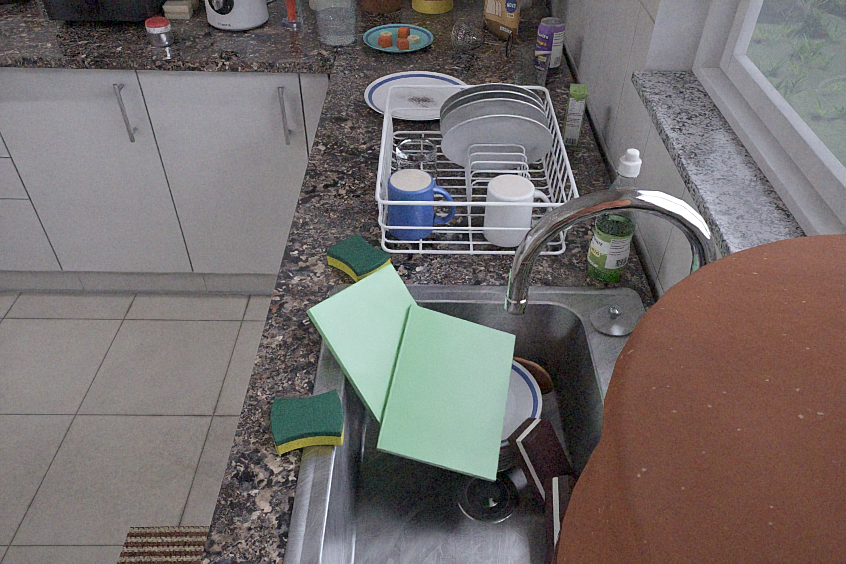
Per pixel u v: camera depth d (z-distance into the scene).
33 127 1.902
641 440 0.198
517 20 1.805
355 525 0.948
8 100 1.850
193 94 1.833
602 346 0.979
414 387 0.959
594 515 0.233
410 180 1.095
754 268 0.254
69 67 1.745
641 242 1.187
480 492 0.987
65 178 2.011
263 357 0.959
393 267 1.043
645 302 1.055
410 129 1.469
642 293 1.071
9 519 1.740
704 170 0.936
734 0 1.081
